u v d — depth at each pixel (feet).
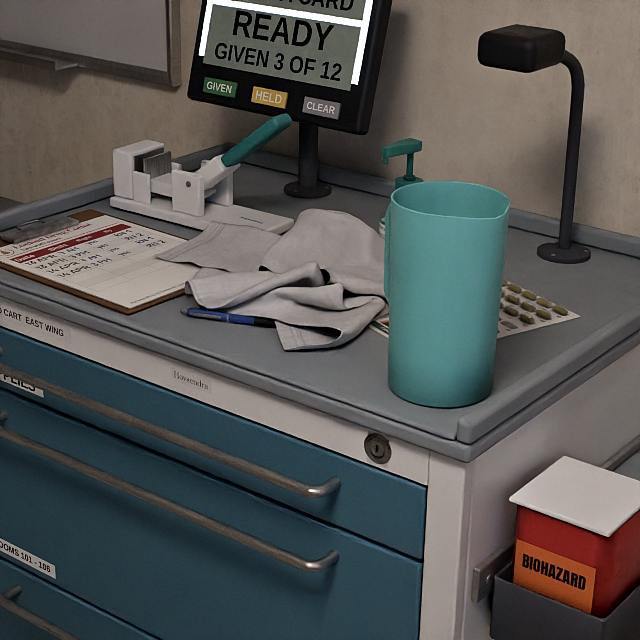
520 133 6.241
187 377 4.967
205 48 6.435
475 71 6.289
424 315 4.358
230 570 5.139
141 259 5.661
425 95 6.494
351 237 5.577
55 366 5.423
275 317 5.067
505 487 4.583
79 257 5.669
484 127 6.348
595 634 4.417
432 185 4.546
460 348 4.379
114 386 5.236
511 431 4.436
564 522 4.398
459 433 4.236
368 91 5.946
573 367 4.702
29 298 5.343
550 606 4.496
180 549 5.283
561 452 4.884
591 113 5.994
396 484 4.502
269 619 5.086
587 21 5.876
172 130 7.575
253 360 4.799
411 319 4.390
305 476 4.749
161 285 5.393
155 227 6.097
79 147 8.081
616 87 5.885
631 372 5.228
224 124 7.327
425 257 4.281
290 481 4.628
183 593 5.352
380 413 4.410
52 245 5.798
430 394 4.457
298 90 6.137
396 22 6.472
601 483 4.581
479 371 4.454
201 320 5.123
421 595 4.603
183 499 5.184
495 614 4.651
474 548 4.510
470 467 4.339
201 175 5.994
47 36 7.911
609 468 5.221
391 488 4.521
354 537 4.703
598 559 4.369
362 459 4.562
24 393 5.601
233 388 4.839
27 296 5.350
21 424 5.677
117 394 5.239
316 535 4.802
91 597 5.736
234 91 6.334
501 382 4.670
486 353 4.442
